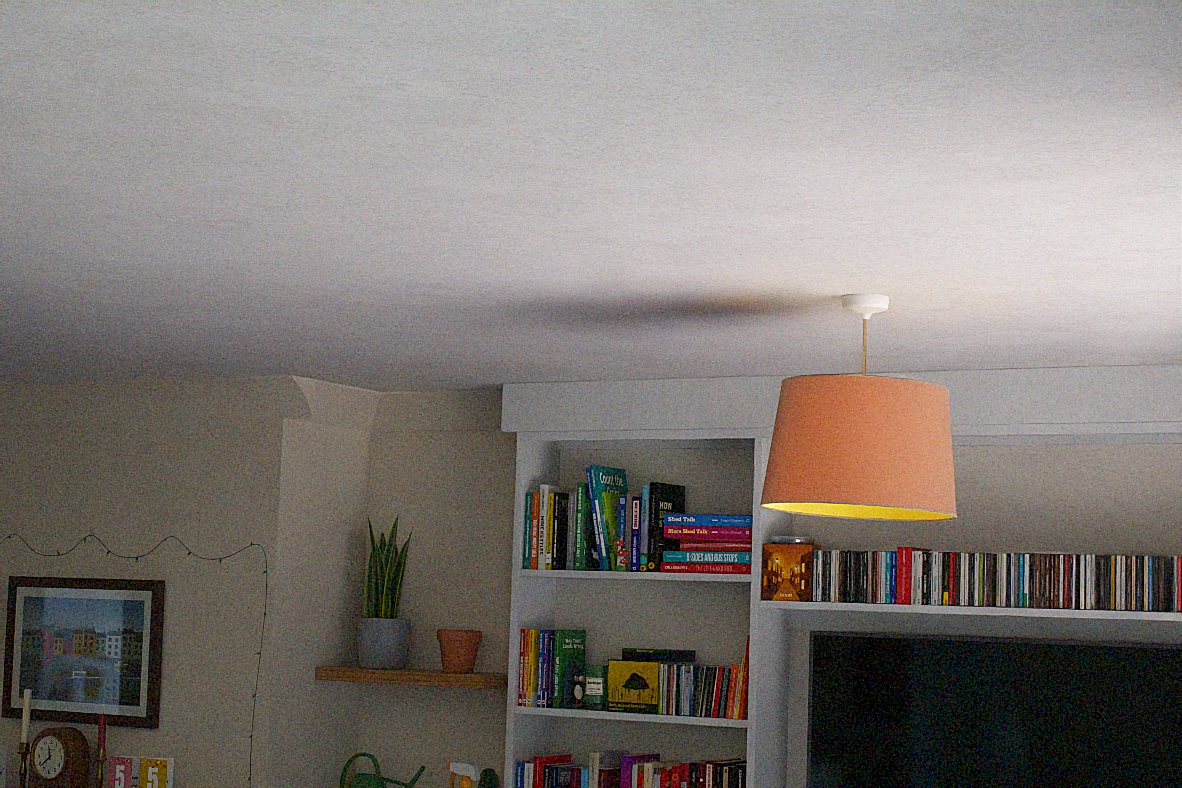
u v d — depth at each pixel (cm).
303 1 196.8
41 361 514.8
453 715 551.8
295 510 543.6
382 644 544.6
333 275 362.8
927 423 352.7
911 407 351.4
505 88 227.4
